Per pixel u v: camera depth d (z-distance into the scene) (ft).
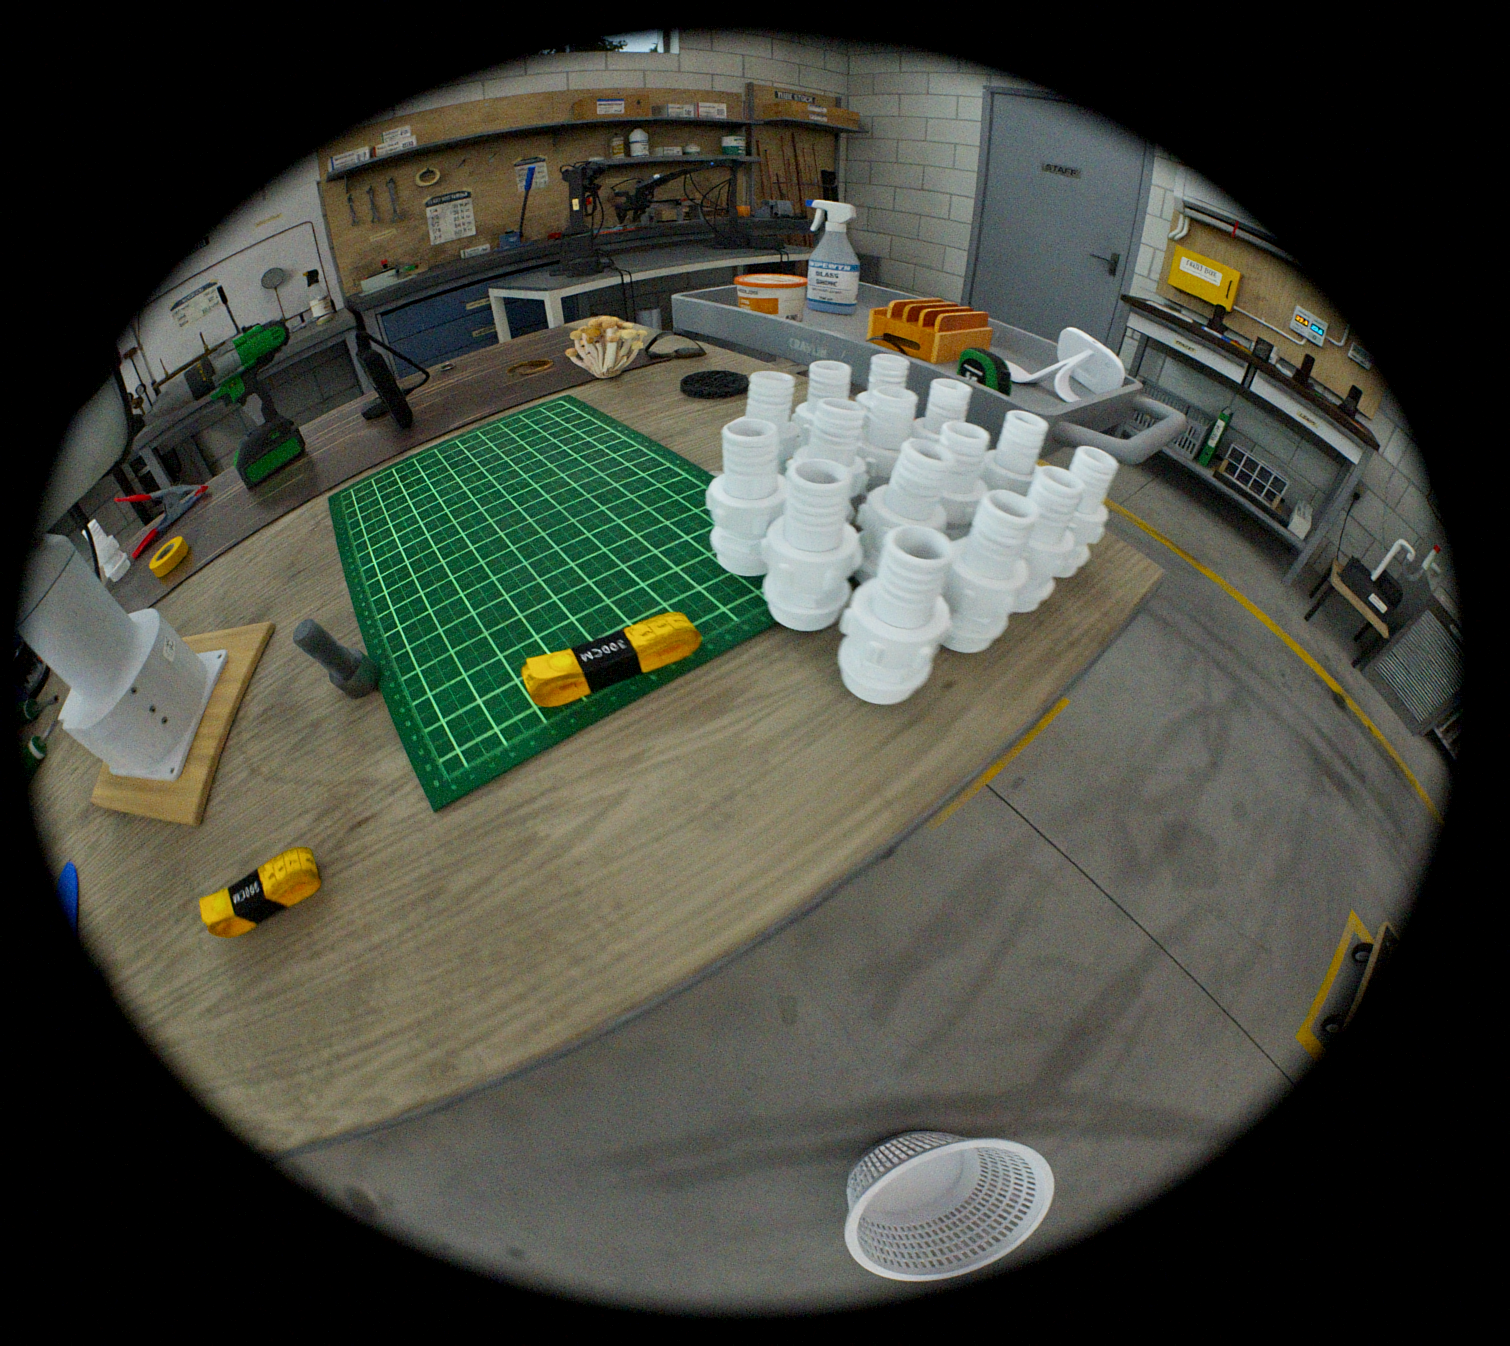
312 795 0.879
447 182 4.361
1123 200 4.274
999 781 3.688
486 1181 1.865
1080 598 1.195
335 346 5.511
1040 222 5.748
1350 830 2.977
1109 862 3.224
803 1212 1.842
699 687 1.042
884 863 3.355
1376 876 2.578
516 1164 1.992
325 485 1.621
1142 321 4.851
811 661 1.078
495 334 5.451
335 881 0.774
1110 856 3.252
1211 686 4.160
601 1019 0.669
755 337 2.399
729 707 1.014
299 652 1.115
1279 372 3.625
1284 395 3.779
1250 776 3.524
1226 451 6.017
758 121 5.228
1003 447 1.152
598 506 1.390
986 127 4.645
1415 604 3.156
